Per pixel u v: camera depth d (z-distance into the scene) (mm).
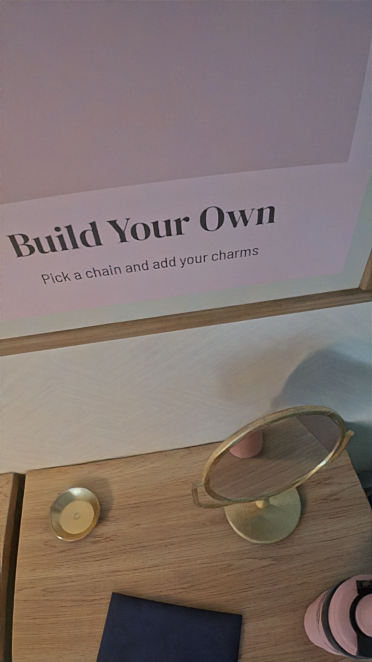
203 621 481
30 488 645
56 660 454
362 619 320
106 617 494
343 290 424
